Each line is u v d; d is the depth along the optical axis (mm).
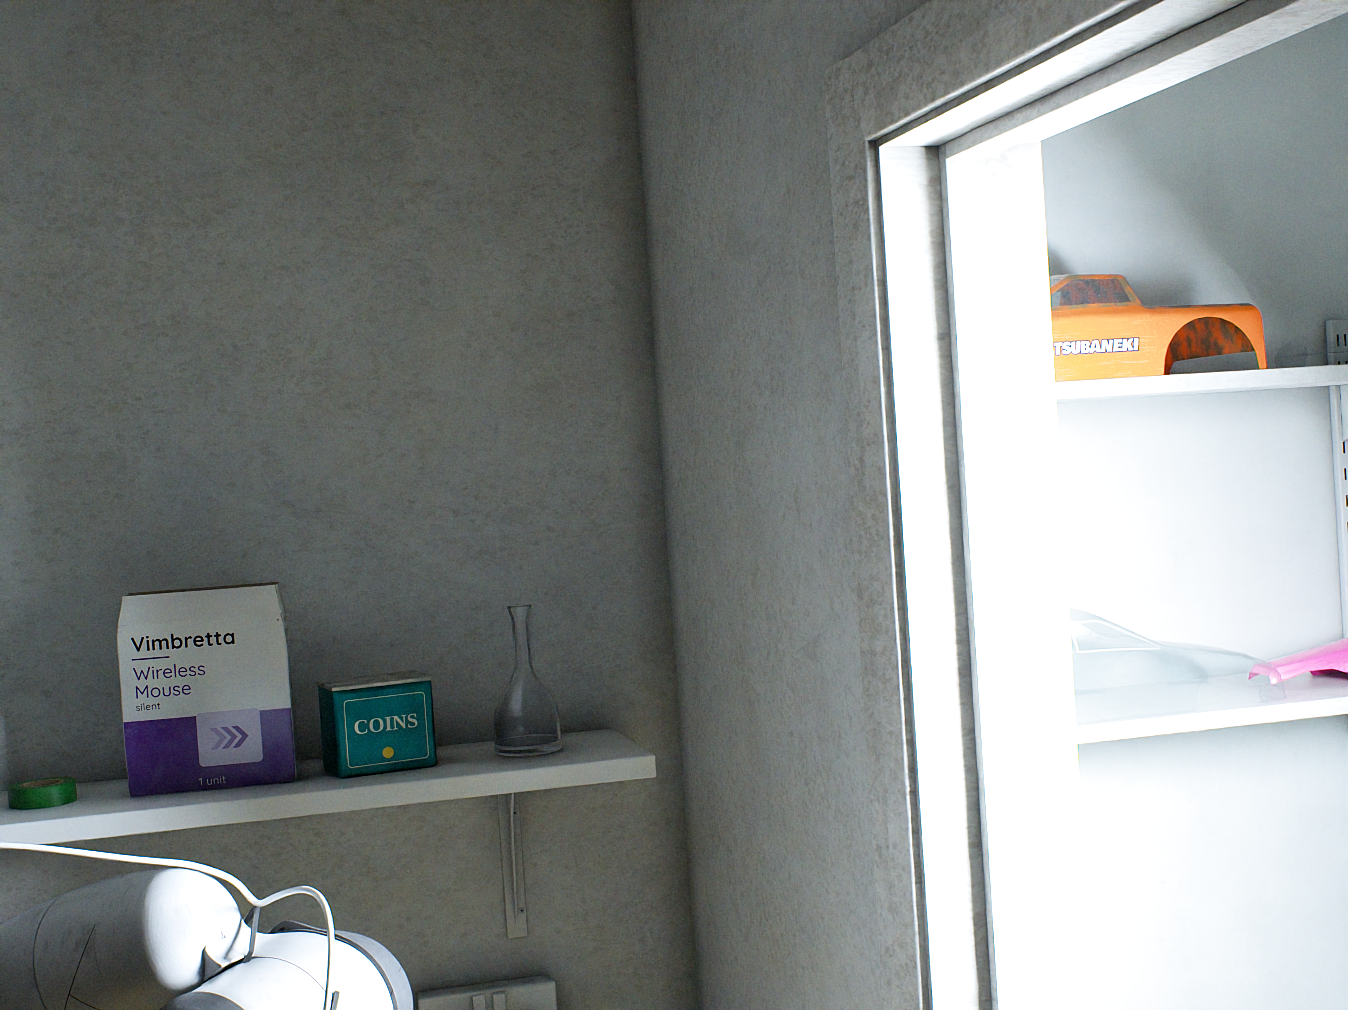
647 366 1961
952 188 1273
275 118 1865
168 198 1840
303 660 1878
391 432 1897
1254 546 2140
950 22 1102
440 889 1914
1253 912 2145
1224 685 2035
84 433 1823
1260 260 2137
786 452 1527
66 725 1822
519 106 1925
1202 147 2118
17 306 1807
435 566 1909
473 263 1915
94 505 1826
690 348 1812
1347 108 2163
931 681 1286
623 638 1959
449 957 1917
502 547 1926
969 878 1295
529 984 1905
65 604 1821
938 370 1285
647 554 1964
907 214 1278
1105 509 2093
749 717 1698
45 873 1819
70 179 1817
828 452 1421
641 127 1946
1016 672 1302
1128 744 2104
